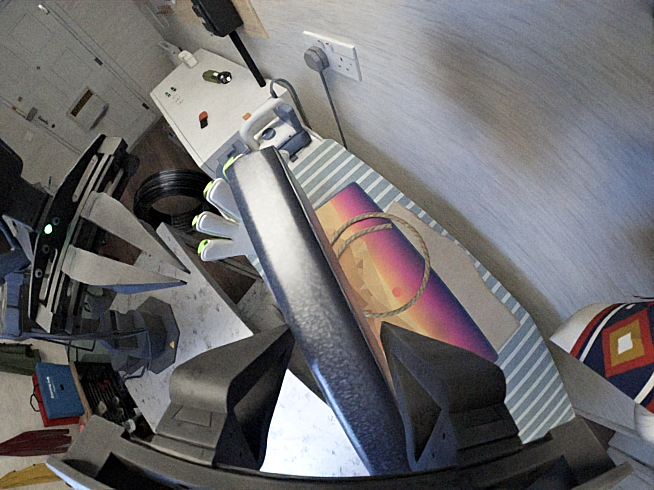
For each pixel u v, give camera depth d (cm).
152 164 216.9
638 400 7.0
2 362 69.3
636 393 7.4
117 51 150.9
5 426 54.3
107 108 185.2
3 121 100.2
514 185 35.0
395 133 54.0
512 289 59.1
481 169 39.6
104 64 150.3
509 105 24.9
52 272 12.6
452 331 45.8
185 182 131.3
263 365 9.2
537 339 40.7
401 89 40.1
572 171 22.7
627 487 42.9
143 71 187.3
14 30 67.6
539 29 13.6
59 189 12.0
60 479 59.0
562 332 18.3
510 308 44.1
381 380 11.3
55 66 113.0
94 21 112.5
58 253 13.1
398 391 10.6
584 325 15.8
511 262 51.4
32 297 10.6
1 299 22.6
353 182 59.2
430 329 47.0
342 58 43.1
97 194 13.7
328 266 12.2
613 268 23.5
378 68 39.7
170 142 218.6
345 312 11.8
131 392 60.7
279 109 57.1
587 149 18.6
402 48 31.3
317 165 63.0
